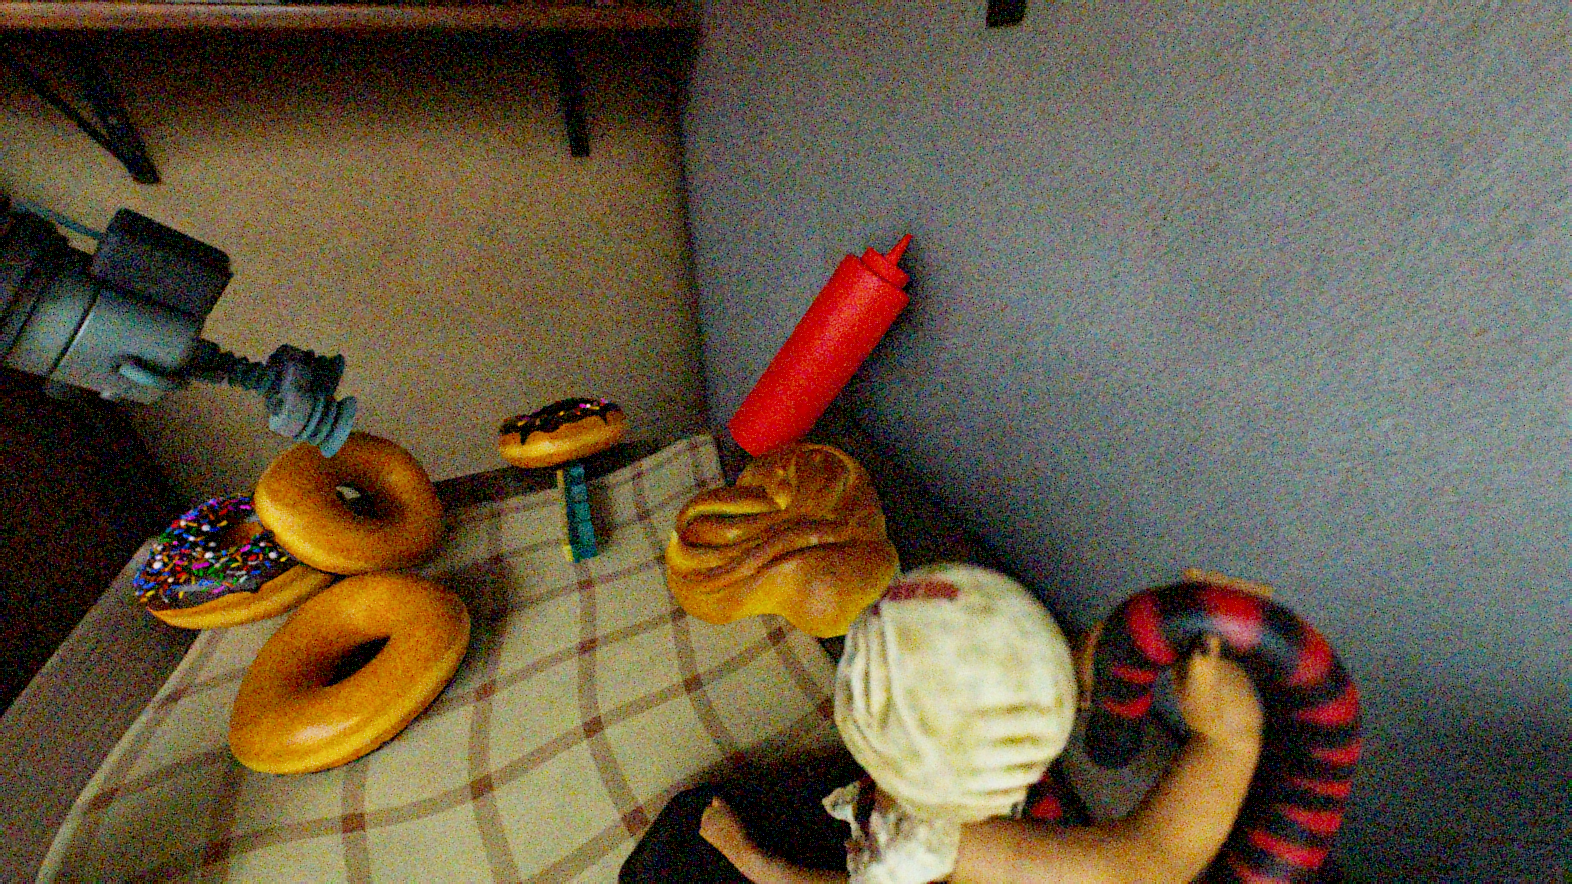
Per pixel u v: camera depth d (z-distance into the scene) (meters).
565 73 0.859
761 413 0.438
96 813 0.252
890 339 0.464
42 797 0.260
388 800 0.254
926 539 0.392
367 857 0.236
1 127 0.699
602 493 0.443
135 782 0.263
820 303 0.413
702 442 0.495
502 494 0.447
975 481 0.398
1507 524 0.166
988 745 0.086
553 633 0.330
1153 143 0.238
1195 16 0.214
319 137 0.804
